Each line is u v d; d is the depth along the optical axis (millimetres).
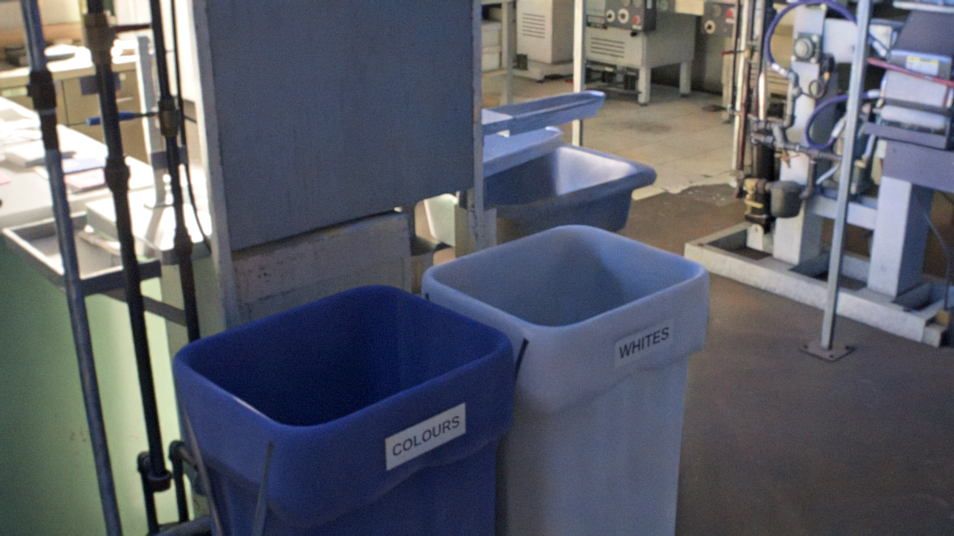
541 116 2189
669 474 2013
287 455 1396
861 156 3723
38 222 1974
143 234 1859
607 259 2106
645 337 1801
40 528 2267
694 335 1909
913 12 3360
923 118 3301
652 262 2017
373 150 1909
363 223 2007
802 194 3772
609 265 2104
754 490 2724
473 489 1664
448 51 1960
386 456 1474
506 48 5374
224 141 1709
